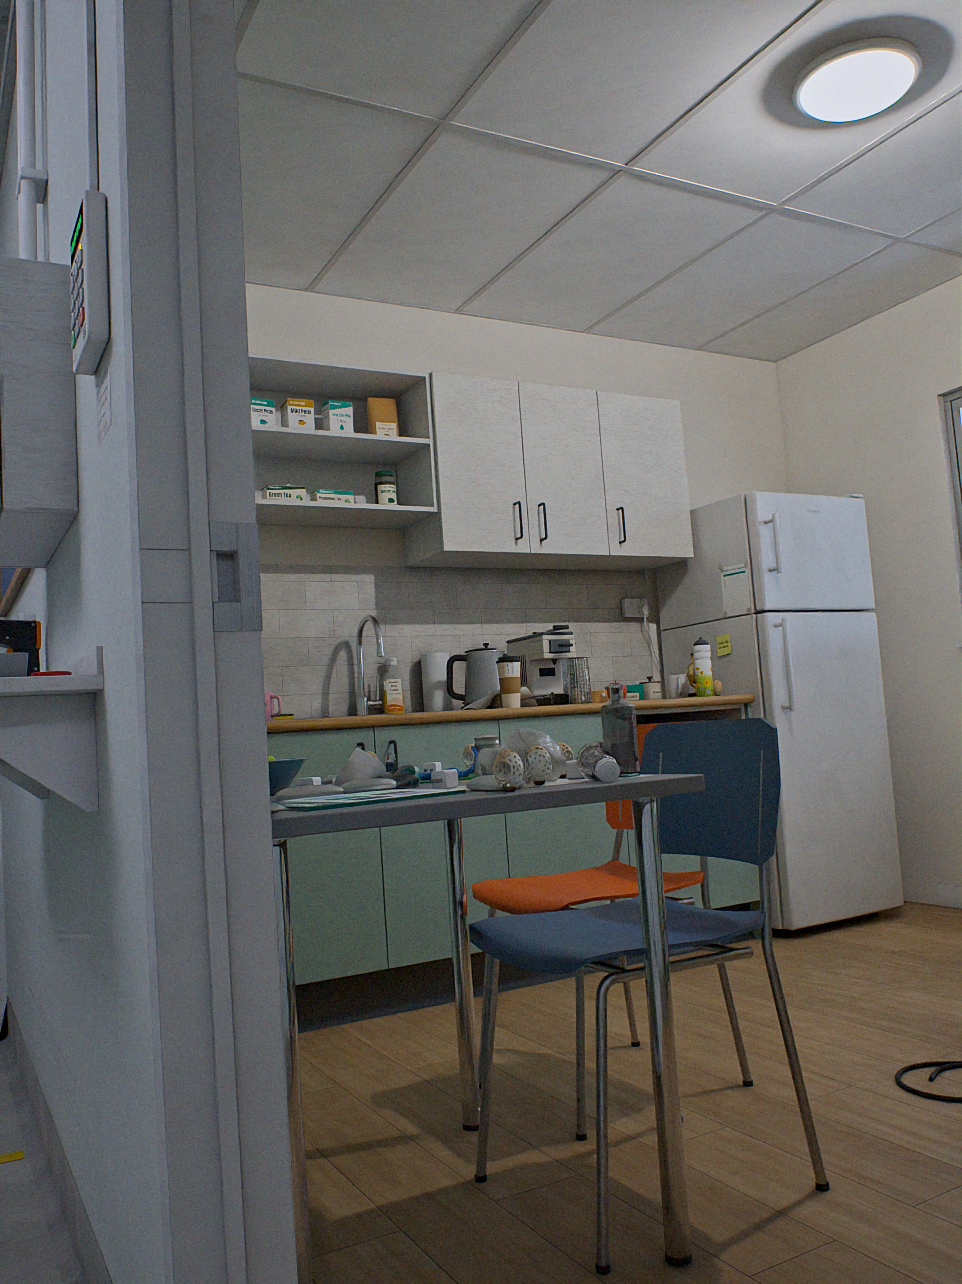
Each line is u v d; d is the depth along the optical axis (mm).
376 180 3058
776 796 1801
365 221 3294
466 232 3420
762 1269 1514
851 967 3264
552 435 3832
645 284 3925
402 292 3853
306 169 2971
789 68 2638
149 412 1009
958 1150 1867
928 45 2571
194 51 1071
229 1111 964
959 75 2704
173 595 1002
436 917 3134
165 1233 961
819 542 3965
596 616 4232
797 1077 1766
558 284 3875
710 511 4042
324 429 3644
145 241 1025
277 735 2960
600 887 2430
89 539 1344
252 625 1035
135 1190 1153
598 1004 1612
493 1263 1590
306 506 3374
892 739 4344
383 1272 1584
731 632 3951
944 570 4104
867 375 4419
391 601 3802
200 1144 958
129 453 1030
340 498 3561
